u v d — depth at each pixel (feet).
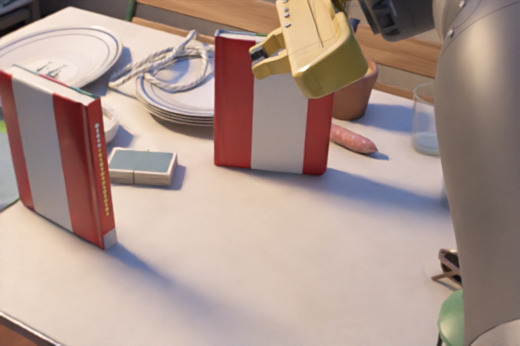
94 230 3.055
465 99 1.295
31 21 10.604
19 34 4.888
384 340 2.710
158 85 4.078
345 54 2.495
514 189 1.163
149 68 4.127
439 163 3.719
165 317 2.774
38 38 4.669
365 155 3.760
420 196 3.476
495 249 1.165
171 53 4.268
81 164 2.889
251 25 4.846
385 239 3.202
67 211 3.099
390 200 3.442
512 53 1.247
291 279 2.973
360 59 2.538
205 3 4.985
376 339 2.713
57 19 5.113
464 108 1.293
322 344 2.686
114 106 4.104
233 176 3.568
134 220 3.259
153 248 3.105
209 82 4.218
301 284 2.950
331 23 2.649
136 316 2.773
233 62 3.312
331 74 2.519
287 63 2.715
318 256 3.096
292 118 3.427
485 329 1.130
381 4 2.591
